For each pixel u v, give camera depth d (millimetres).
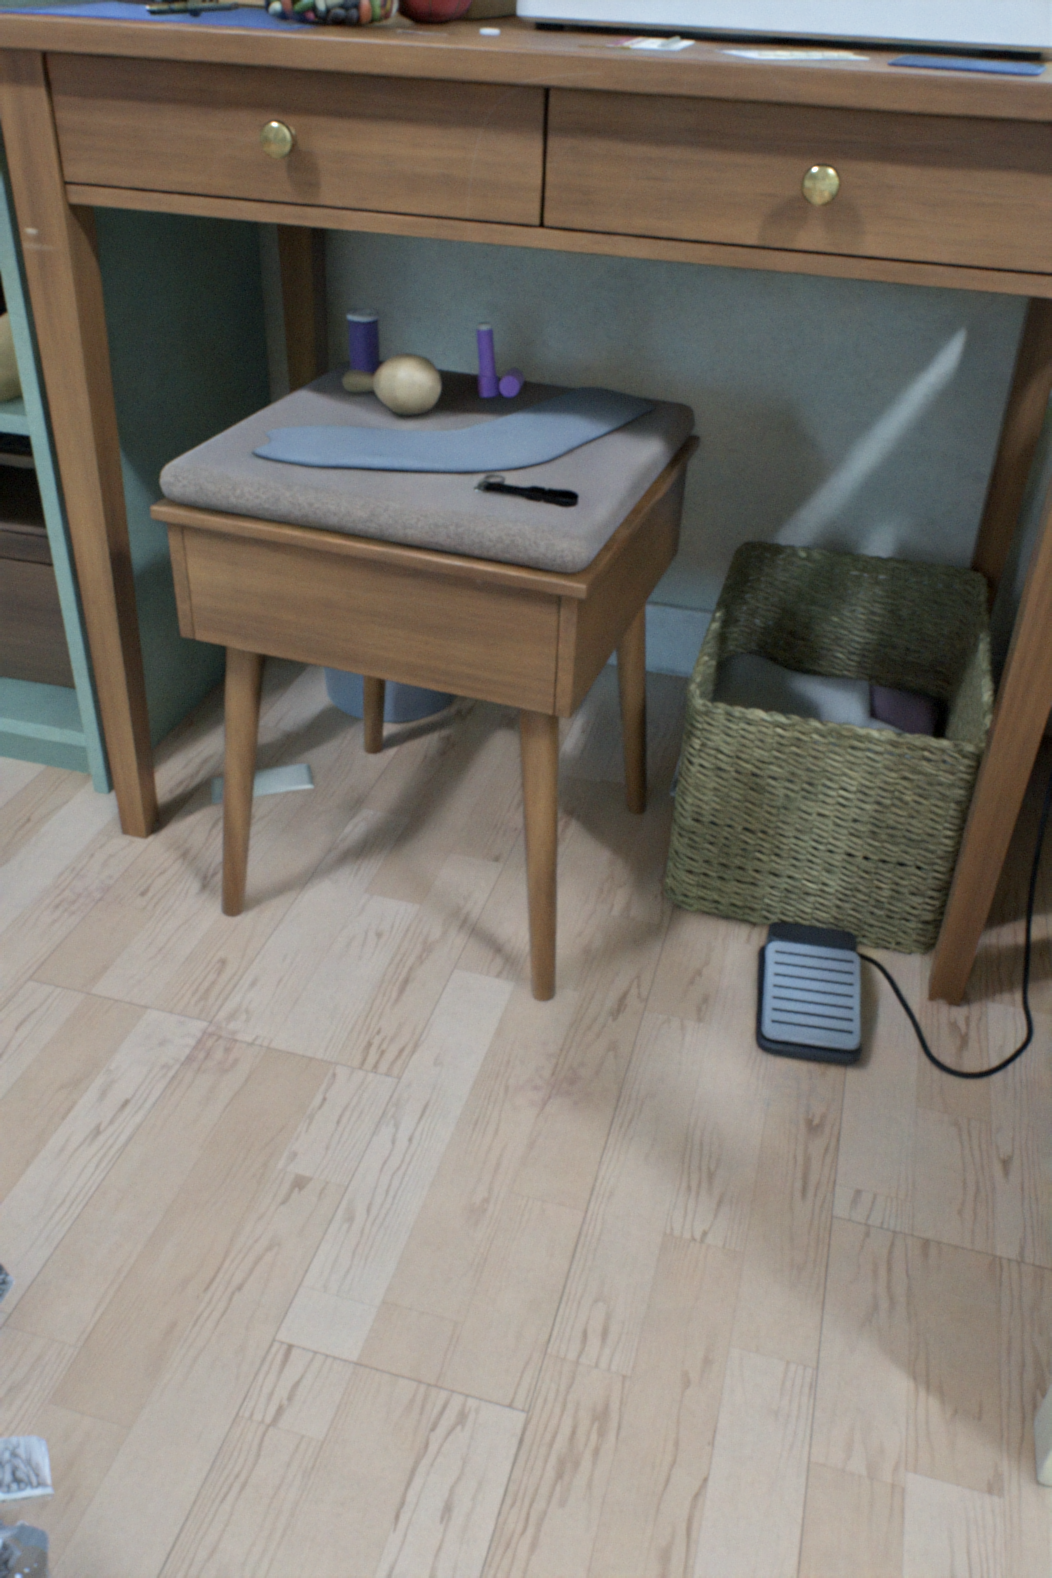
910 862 1177
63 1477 796
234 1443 817
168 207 985
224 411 1507
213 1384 849
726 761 1172
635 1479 808
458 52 850
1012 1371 878
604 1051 1114
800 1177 1009
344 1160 1006
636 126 867
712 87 822
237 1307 897
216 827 1366
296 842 1349
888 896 1204
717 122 853
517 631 966
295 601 1021
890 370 1425
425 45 854
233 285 1474
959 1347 892
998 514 1402
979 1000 1186
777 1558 771
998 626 1546
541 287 1479
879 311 1396
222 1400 840
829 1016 1114
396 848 1347
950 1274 940
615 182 889
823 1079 1097
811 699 1406
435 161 913
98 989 1155
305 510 968
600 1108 1060
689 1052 1117
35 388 1163
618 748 1527
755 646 1524
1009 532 1410
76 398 1088
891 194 848
